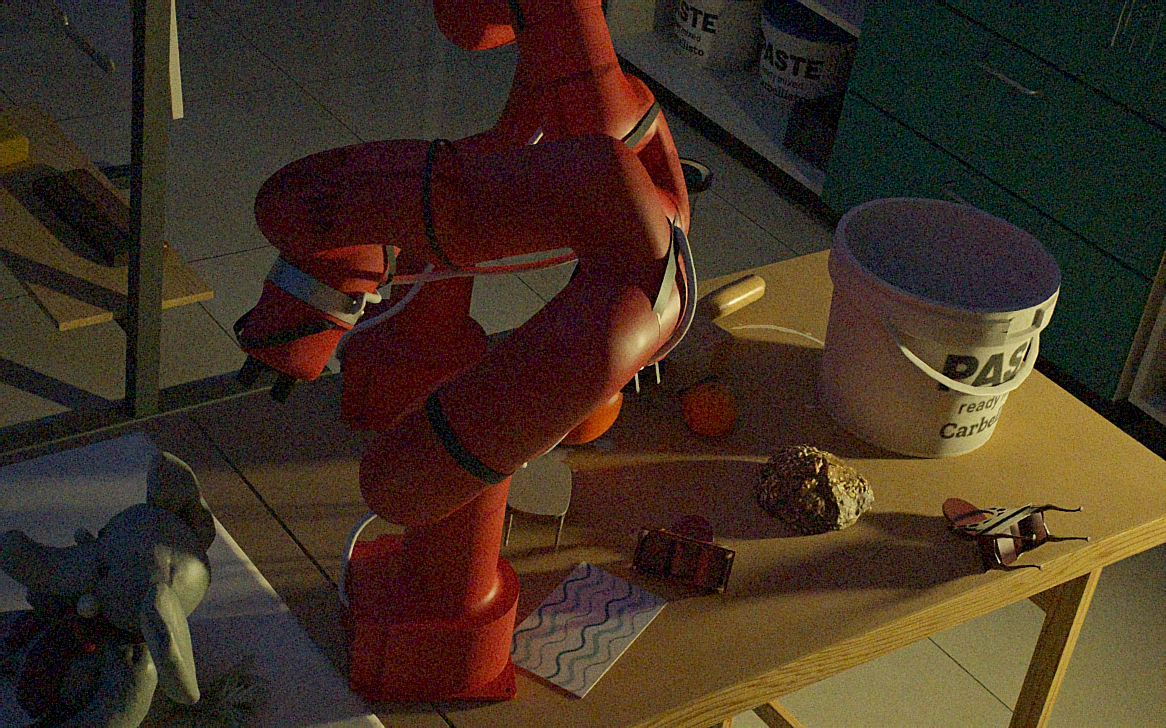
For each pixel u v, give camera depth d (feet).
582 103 5.559
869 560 6.282
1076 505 6.709
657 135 5.781
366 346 6.438
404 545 5.393
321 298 4.991
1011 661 10.117
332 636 5.624
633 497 6.379
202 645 5.519
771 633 5.912
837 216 13.731
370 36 15.339
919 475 6.721
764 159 14.230
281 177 4.899
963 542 6.437
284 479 6.197
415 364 6.391
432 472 4.740
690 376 6.929
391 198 4.705
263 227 4.917
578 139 4.673
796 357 7.245
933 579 6.249
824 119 14.171
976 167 12.270
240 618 5.632
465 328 6.485
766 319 7.442
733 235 13.491
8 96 13.648
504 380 4.538
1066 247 11.825
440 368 6.392
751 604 6.012
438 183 4.707
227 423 6.402
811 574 6.178
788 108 14.505
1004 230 6.970
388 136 13.980
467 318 6.473
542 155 4.688
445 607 5.383
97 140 13.313
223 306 11.828
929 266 7.141
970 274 7.102
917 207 7.029
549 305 4.547
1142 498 6.803
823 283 7.736
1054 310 12.008
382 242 4.786
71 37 10.896
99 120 13.552
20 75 13.933
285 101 14.201
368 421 6.473
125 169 12.839
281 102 14.179
